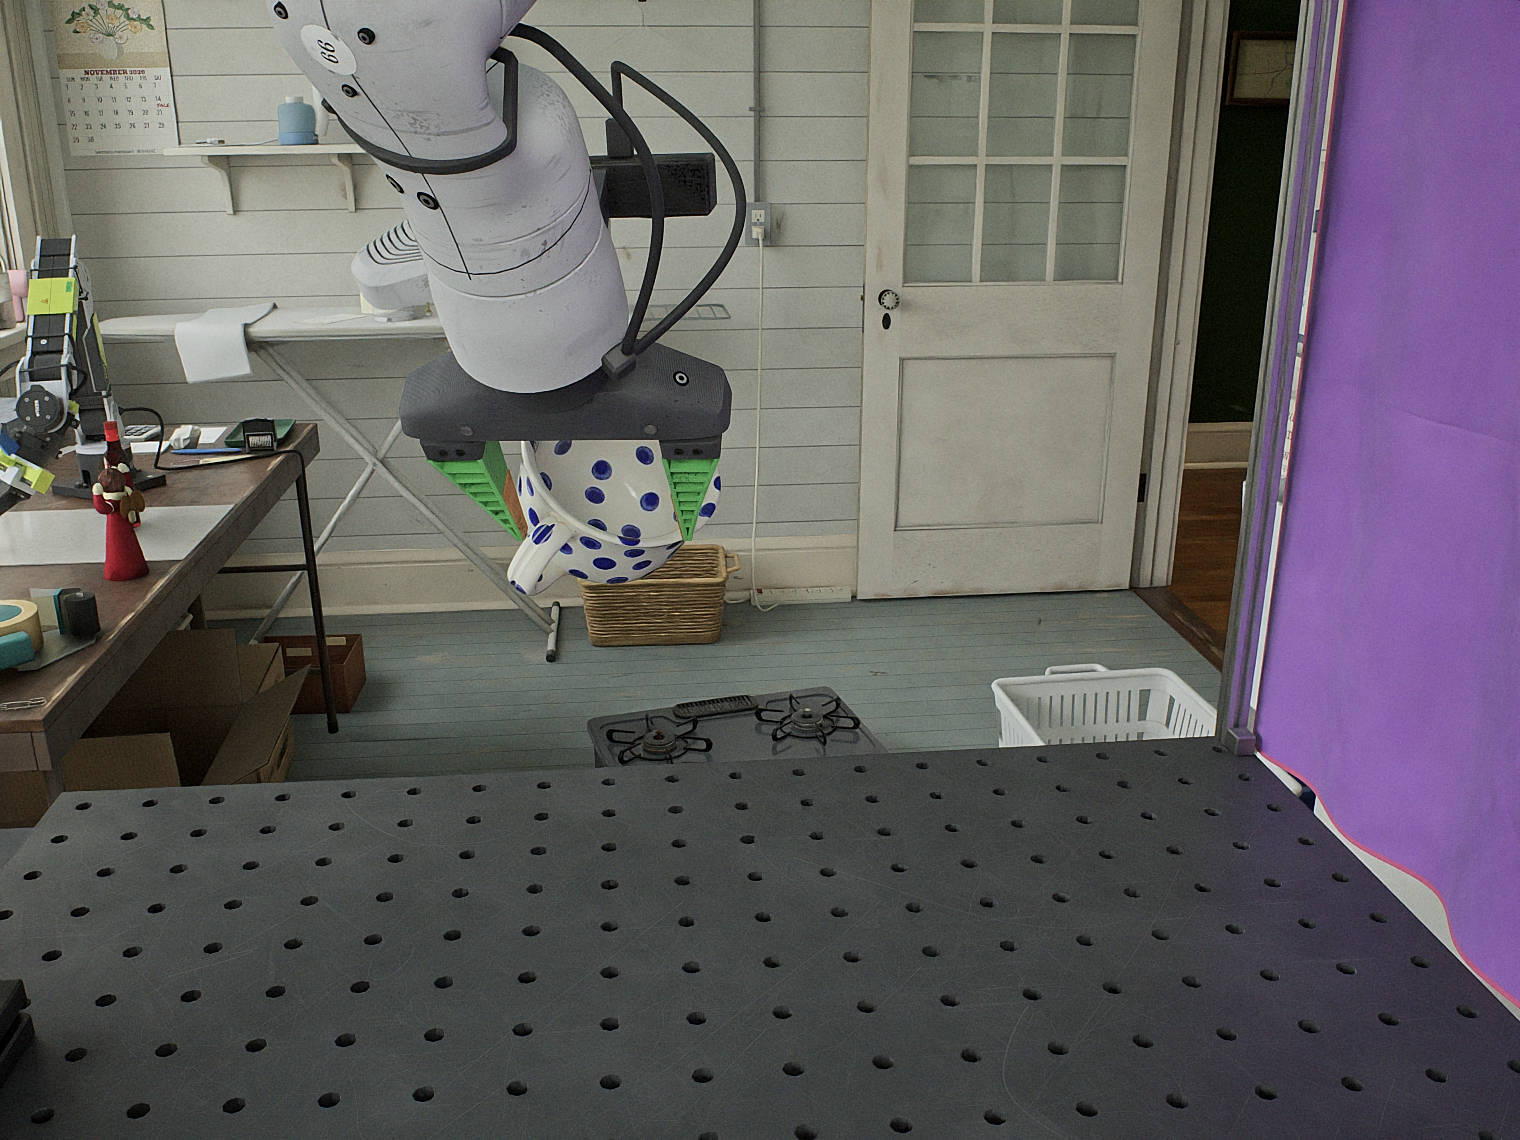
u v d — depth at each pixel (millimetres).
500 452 636
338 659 3232
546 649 3592
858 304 3735
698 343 3724
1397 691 917
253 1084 731
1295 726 1067
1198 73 3555
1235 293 5210
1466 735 865
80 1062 746
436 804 1033
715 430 576
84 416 2317
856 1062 750
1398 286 898
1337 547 1006
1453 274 835
